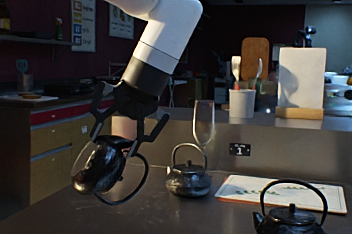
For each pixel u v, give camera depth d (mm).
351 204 1089
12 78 3993
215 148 1353
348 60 11741
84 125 3979
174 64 783
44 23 4437
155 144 1401
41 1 4368
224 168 1352
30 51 4234
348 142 1254
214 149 1354
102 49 5764
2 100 3296
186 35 771
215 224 924
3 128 3221
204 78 10309
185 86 8602
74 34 5007
